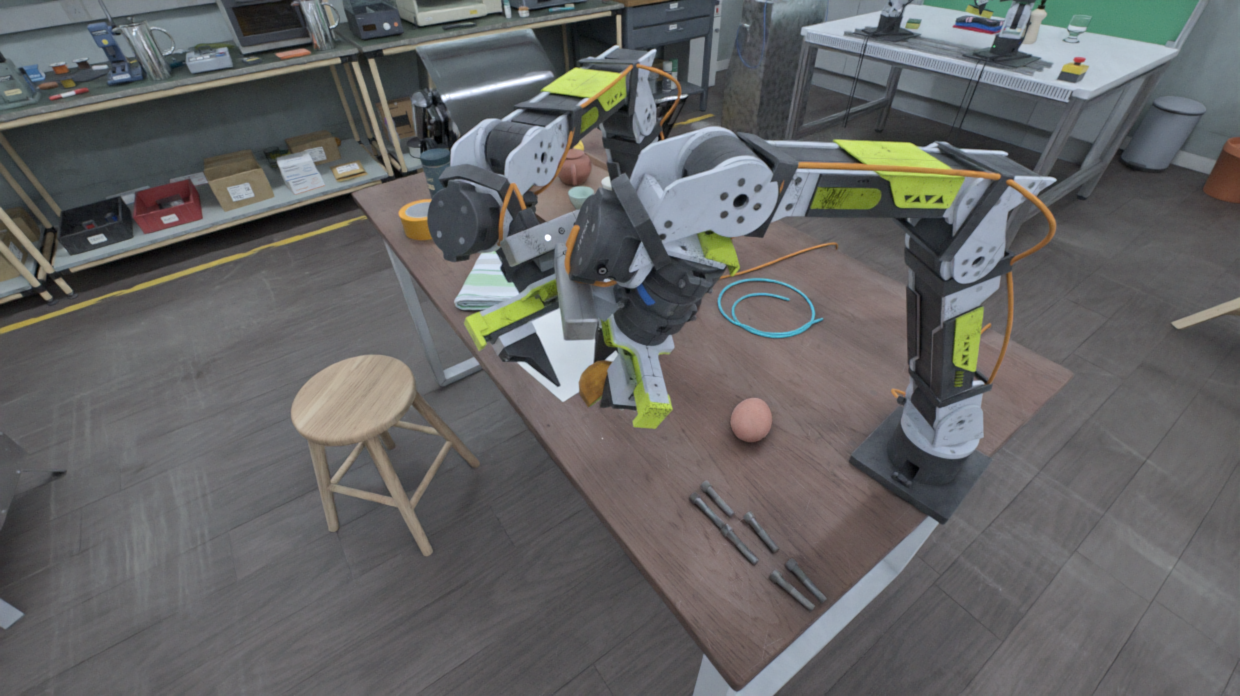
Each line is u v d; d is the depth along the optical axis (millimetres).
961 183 392
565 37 3766
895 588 1362
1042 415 1770
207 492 1622
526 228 486
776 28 2930
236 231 2832
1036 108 3228
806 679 1214
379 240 2718
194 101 2838
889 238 2619
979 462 736
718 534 684
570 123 553
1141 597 1323
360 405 1266
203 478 1661
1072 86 1968
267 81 2978
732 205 365
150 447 1756
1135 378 1885
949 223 423
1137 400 1808
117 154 2770
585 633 1301
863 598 1317
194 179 2874
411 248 1221
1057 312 2169
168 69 2228
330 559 1455
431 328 2183
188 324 2244
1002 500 1539
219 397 1921
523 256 474
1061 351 1997
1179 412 1764
